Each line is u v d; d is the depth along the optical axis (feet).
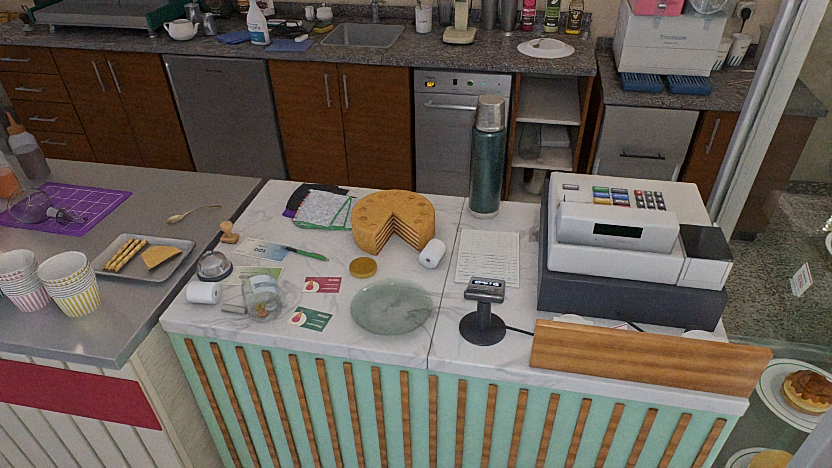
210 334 3.876
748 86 8.067
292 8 10.098
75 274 3.734
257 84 8.992
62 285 3.714
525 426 3.845
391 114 8.886
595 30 9.343
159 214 4.944
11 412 4.574
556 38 8.755
